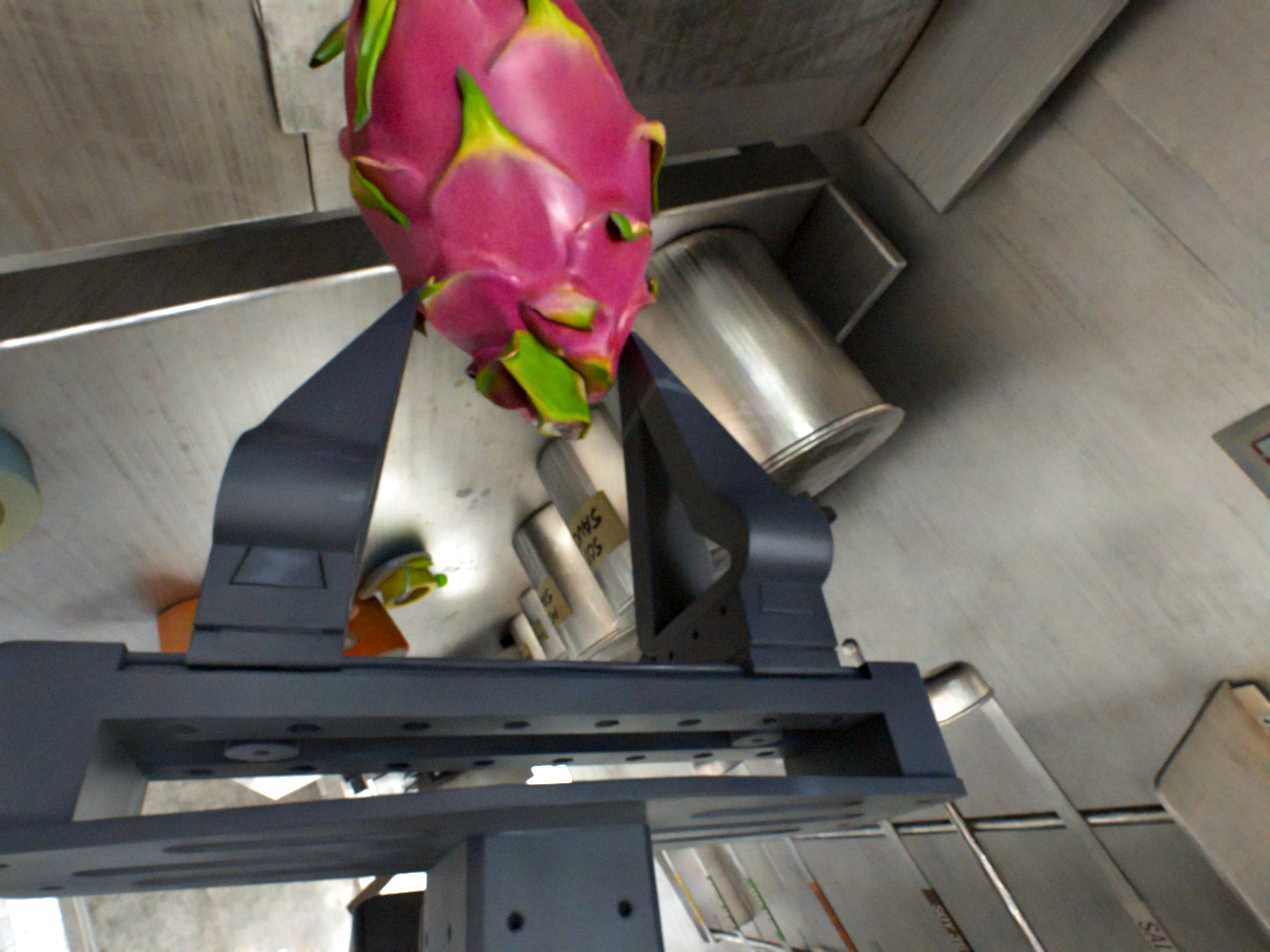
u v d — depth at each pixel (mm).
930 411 502
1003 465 468
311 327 342
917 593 572
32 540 372
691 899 1024
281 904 2823
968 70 370
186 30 210
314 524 100
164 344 306
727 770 696
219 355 327
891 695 129
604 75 151
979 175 391
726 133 376
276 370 356
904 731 125
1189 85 323
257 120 243
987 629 525
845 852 802
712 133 370
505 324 154
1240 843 345
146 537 423
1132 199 357
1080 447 421
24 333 272
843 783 107
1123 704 454
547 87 142
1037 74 344
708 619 137
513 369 147
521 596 1031
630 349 175
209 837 77
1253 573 368
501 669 108
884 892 762
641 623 165
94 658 87
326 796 2986
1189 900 462
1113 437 403
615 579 572
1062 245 391
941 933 701
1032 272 410
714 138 374
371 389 127
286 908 2821
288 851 91
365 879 2880
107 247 891
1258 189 315
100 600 457
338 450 107
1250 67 304
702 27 298
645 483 167
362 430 119
